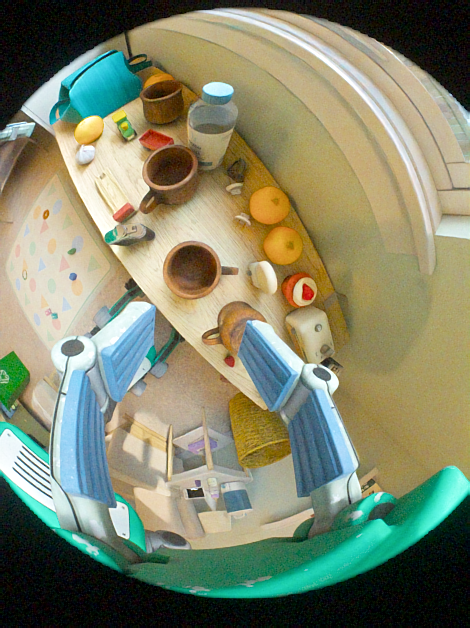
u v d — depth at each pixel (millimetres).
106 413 336
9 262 429
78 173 191
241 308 303
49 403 479
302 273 337
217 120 172
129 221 269
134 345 54
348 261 325
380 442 576
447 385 152
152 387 1033
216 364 396
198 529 423
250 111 196
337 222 279
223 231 323
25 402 648
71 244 657
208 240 321
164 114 175
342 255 332
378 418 653
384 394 475
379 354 401
